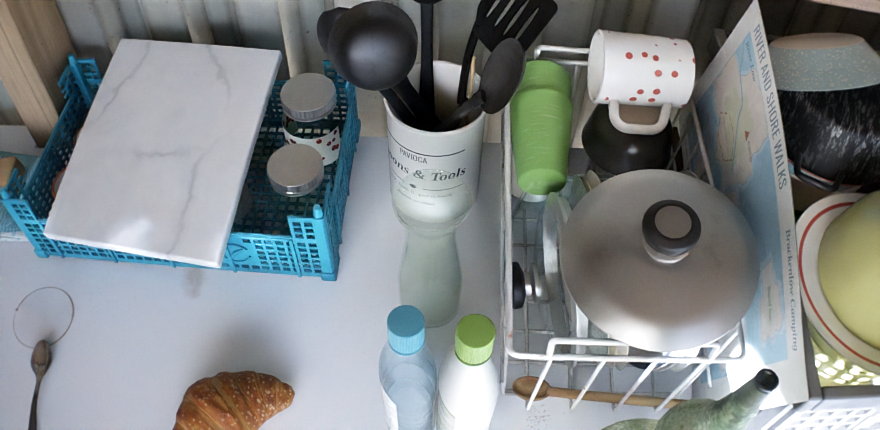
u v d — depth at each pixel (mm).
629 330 541
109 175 751
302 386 725
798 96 621
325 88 818
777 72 644
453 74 795
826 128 604
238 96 798
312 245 751
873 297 518
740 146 644
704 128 739
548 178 713
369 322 772
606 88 699
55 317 758
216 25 890
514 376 738
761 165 597
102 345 740
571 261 578
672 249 526
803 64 625
